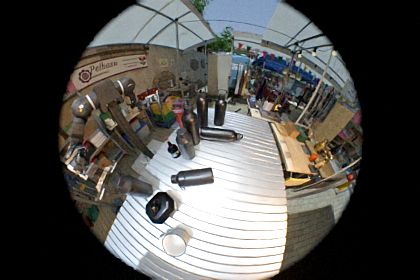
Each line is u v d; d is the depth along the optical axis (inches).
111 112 9.96
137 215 7.39
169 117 64.98
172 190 12.28
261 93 89.36
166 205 7.96
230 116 30.98
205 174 12.17
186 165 16.27
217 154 18.61
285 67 63.15
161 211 7.21
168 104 59.00
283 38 21.13
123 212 6.67
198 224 8.54
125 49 22.61
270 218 8.21
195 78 152.11
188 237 6.45
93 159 19.34
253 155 18.48
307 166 14.44
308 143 21.60
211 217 9.49
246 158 17.90
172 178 11.91
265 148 20.07
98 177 3.90
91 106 5.07
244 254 4.36
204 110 20.13
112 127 26.86
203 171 12.60
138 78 47.96
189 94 122.68
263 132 25.04
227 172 15.82
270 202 10.40
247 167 16.25
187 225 8.35
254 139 22.47
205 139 21.84
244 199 11.54
